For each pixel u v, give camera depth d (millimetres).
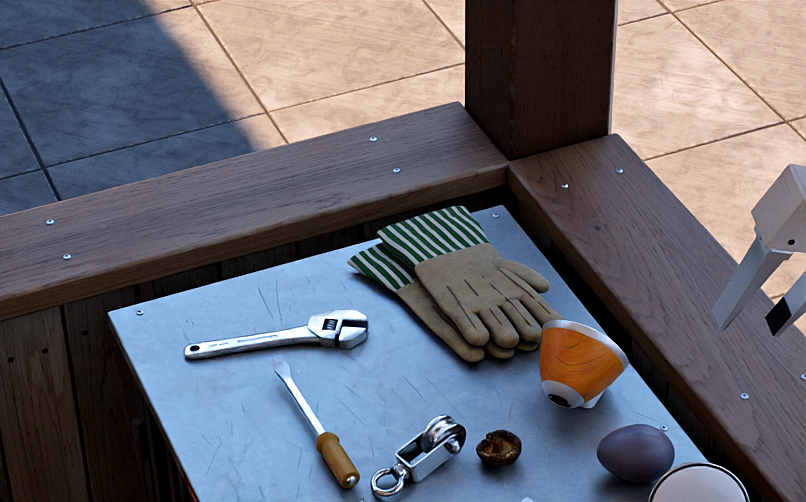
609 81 2465
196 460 2079
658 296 2247
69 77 4519
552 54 2404
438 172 2450
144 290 2372
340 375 2182
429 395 2152
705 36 4599
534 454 2075
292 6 4749
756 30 4616
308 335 2221
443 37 4624
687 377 2137
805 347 2171
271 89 4461
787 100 4378
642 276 2277
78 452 2472
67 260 2325
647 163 4198
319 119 4358
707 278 2271
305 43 4615
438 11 4717
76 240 2355
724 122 4316
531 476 2049
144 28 4683
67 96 4456
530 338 2186
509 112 2434
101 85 4490
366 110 4383
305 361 2202
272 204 2404
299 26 4676
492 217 2407
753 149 4232
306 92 4449
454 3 4745
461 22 4675
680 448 2077
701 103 4377
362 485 2044
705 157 4212
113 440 2482
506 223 2397
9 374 2362
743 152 4224
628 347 2304
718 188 4121
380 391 2159
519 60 2389
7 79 4518
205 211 2396
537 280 2254
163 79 4505
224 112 4392
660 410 2125
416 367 2190
